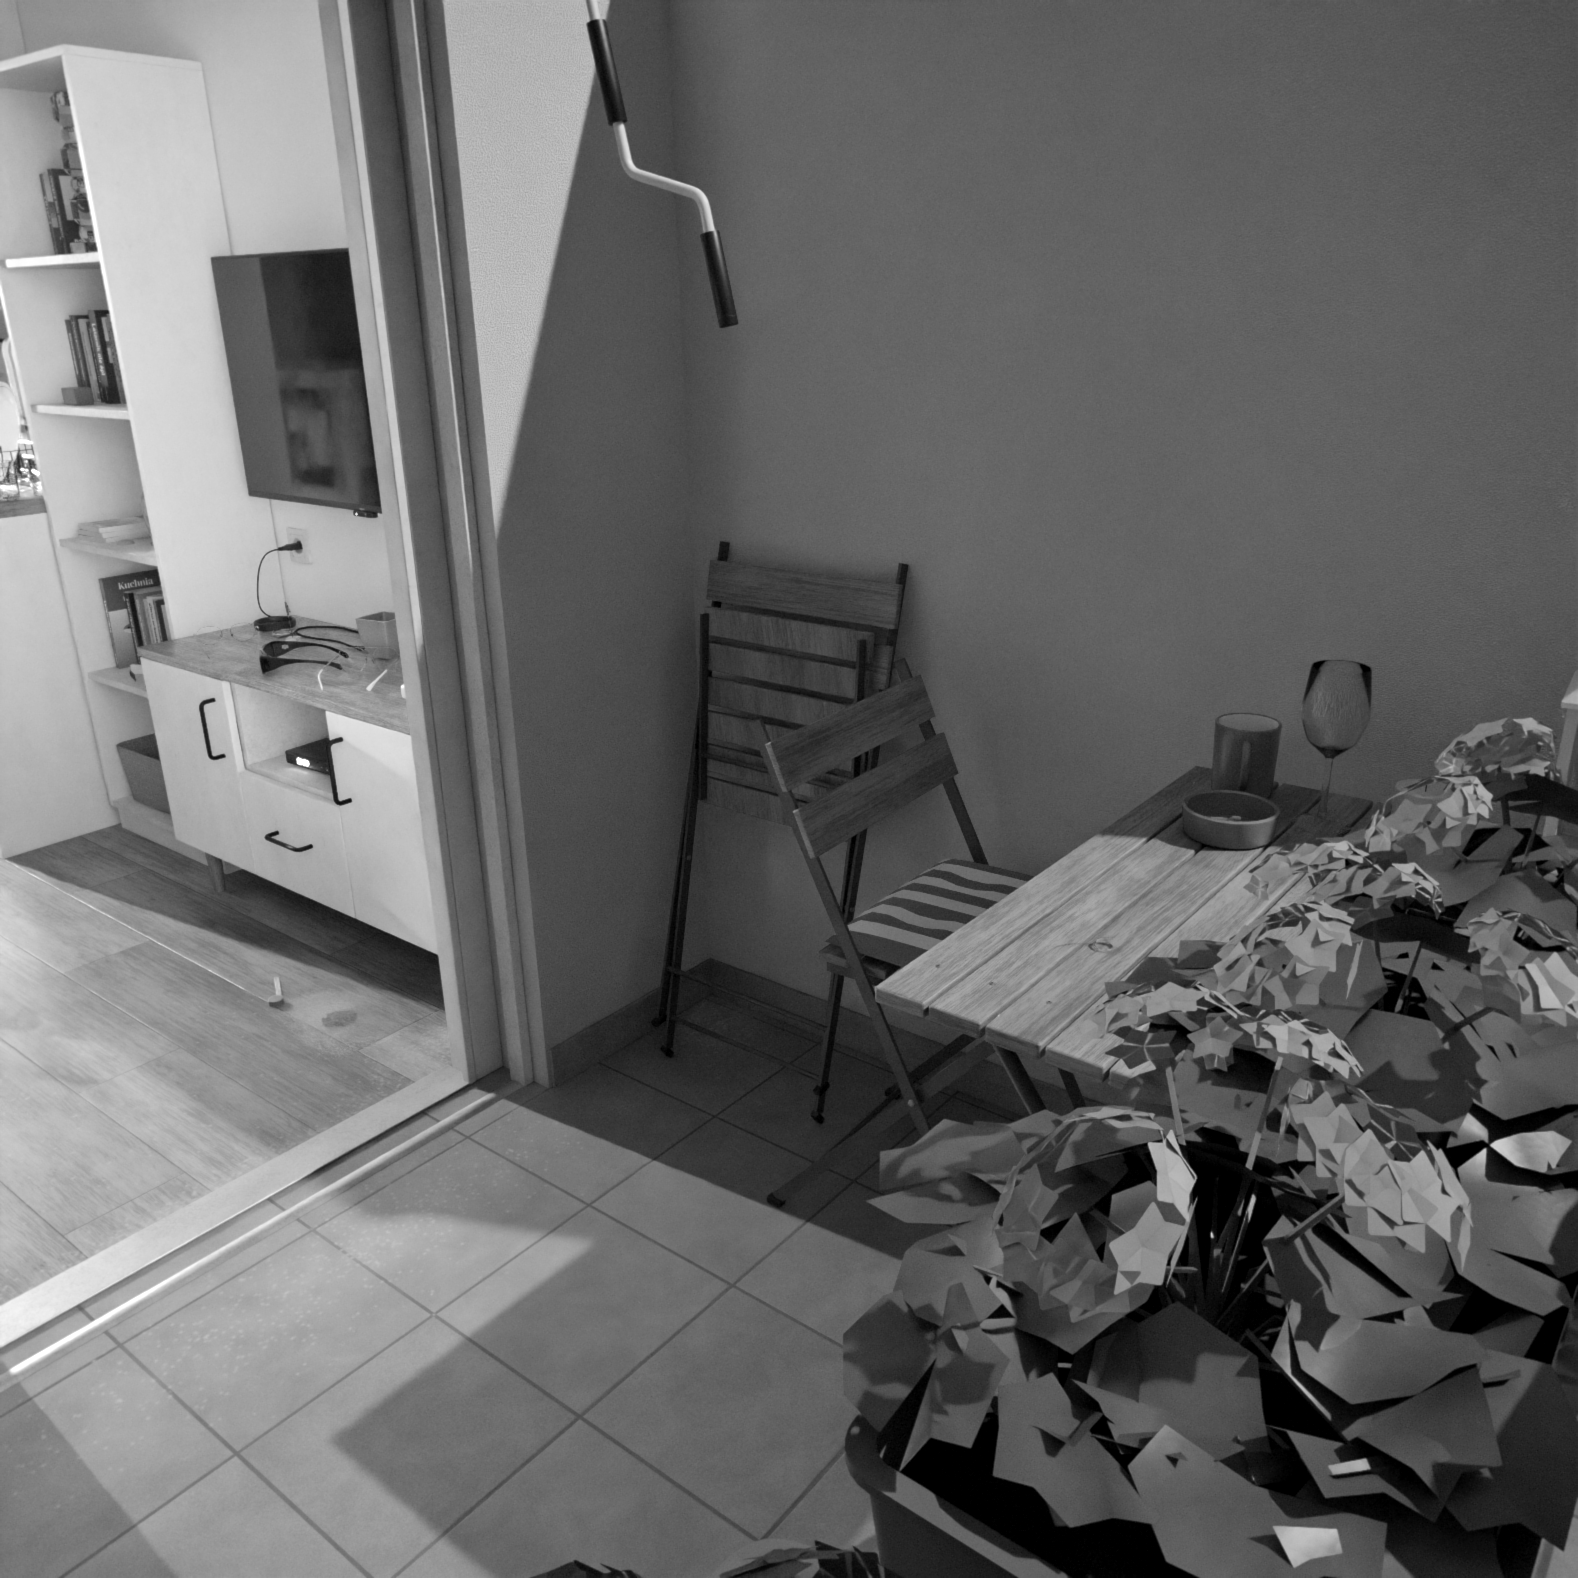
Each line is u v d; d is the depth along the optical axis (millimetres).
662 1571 1472
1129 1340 407
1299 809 1659
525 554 2089
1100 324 1799
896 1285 448
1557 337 1478
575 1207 2070
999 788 2122
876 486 2102
